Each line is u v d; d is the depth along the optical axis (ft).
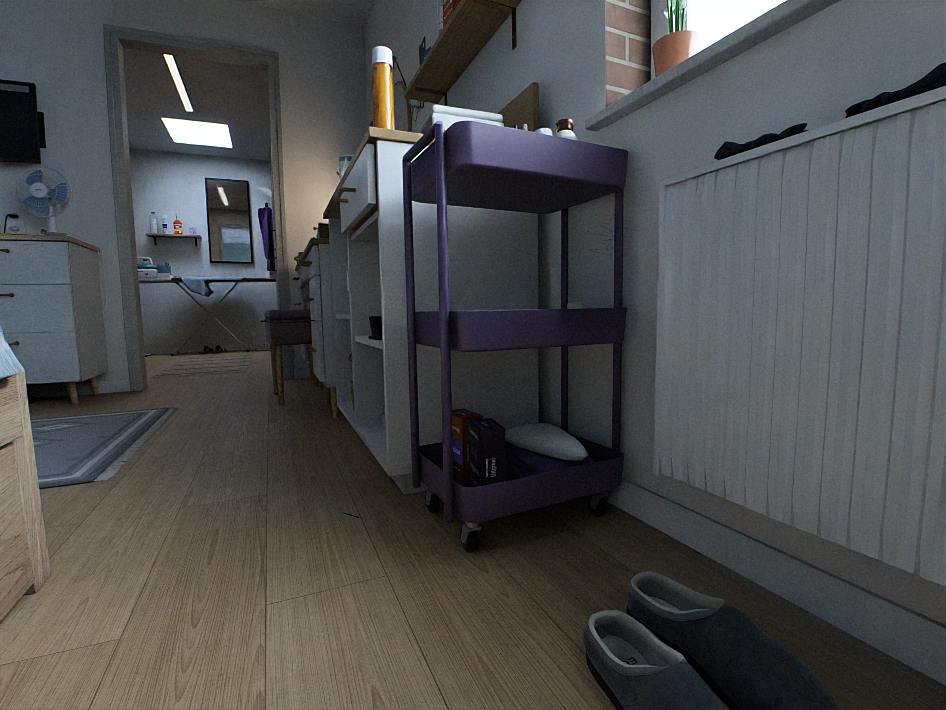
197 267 18.280
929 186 1.408
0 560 2.062
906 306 1.473
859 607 1.922
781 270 1.848
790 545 2.194
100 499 3.613
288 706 1.668
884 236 1.522
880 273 1.536
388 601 2.297
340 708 1.660
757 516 2.347
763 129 2.198
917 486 1.490
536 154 2.540
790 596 2.201
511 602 2.272
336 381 6.192
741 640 1.669
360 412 4.876
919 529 1.480
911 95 1.440
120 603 2.280
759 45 2.182
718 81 2.399
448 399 2.568
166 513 3.351
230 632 2.072
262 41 9.374
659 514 2.972
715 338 2.153
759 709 1.503
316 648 1.971
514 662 1.875
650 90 2.690
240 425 6.036
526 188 2.847
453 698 1.700
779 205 1.862
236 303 18.978
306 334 7.399
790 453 1.882
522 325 2.590
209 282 18.267
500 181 2.682
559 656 1.902
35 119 7.708
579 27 3.410
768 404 1.959
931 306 1.432
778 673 1.546
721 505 2.543
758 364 1.964
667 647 1.679
